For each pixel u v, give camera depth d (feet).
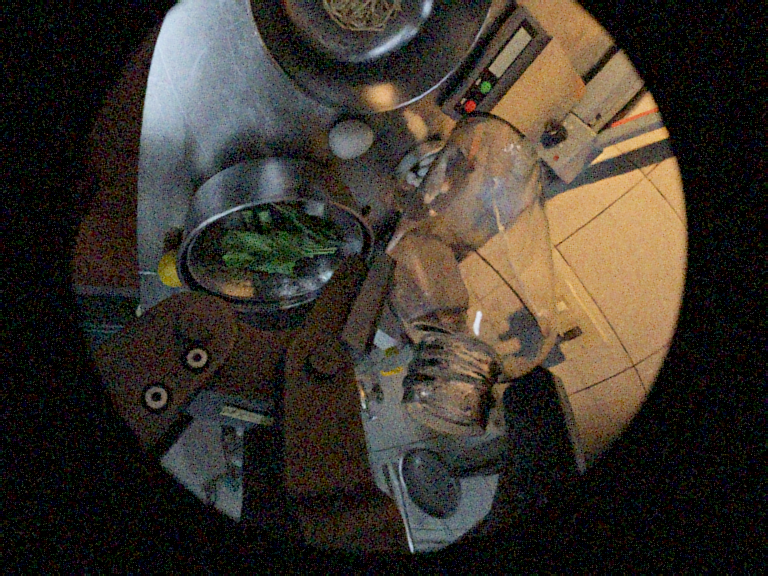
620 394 1.283
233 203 0.885
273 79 0.873
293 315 3.135
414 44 0.877
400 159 1.372
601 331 1.349
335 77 0.841
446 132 1.327
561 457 0.204
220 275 1.303
